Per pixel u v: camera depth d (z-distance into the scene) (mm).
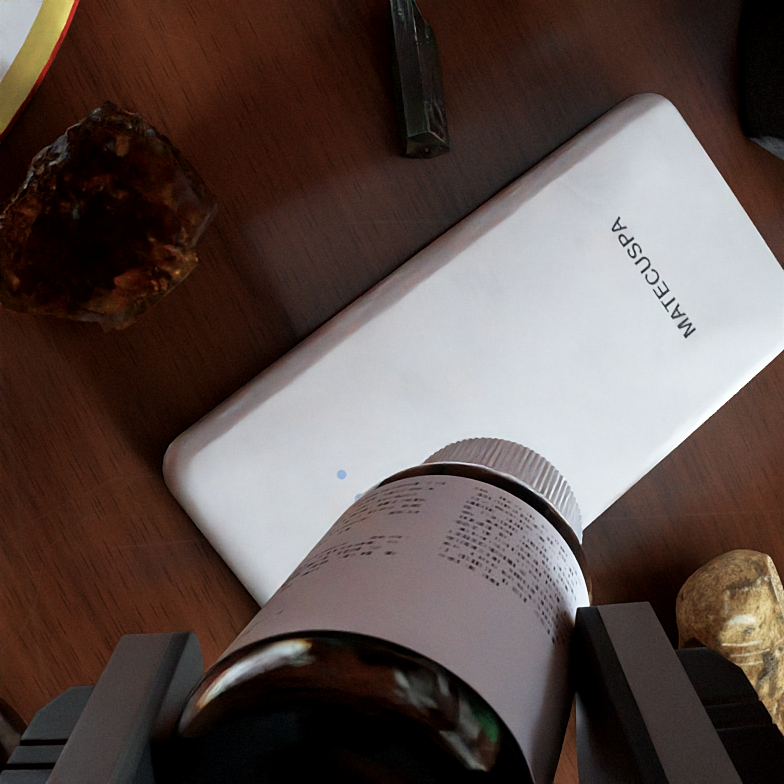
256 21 253
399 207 260
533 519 120
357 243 257
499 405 248
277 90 253
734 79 286
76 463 239
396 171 260
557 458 251
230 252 249
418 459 242
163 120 246
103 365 241
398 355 242
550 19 272
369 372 240
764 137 280
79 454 239
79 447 239
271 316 252
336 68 257
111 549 241
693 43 283
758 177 287
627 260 257
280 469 234
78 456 239
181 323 246
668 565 276
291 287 253
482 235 248
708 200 264
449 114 264
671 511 277
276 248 252
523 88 270
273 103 253
